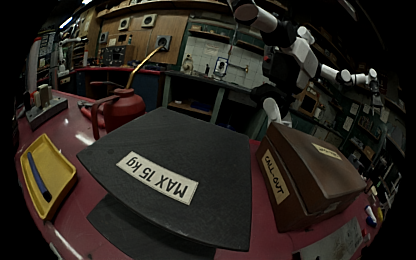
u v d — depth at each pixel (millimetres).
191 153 88
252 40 1476
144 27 1387
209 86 1894
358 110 1112
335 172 90
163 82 1451
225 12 1266
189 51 1639
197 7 1231
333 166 103
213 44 1567
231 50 1591
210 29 1451
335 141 1554
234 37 1457
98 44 1457
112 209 73
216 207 55
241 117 2099
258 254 68
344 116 1540
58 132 104
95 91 1668
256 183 159
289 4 937
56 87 695
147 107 1477
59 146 88
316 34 1007
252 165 195
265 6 1028
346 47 913
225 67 1416
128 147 74
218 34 1358
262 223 103
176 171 70
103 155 59
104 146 66
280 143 153
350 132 1330
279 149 151
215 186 67
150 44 1565
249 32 1416
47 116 97
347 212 92
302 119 1393
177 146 91
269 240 82
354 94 1199
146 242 61
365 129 849
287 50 424
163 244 65
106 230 52
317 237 71
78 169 86
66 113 156
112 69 1200
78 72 1195
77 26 770
